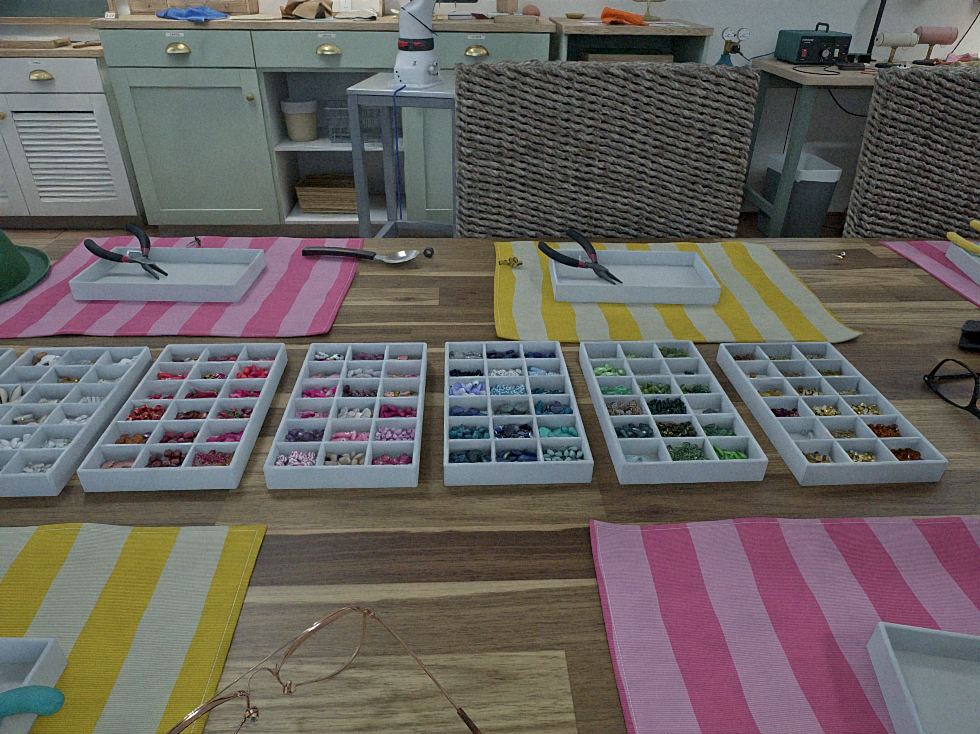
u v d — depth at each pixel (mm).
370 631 436
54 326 783
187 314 817
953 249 999
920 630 412
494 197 1057
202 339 766
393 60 2697
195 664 412
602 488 559
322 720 384
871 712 392
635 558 491
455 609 452
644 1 2898
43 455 561
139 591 459
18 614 440
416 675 410
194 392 659
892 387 700
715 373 719
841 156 3433
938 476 567
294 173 3238
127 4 2936
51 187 3043
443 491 553
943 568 486
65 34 2986
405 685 404
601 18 2718
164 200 2965
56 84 2809
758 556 491
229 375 662
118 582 466
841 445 589
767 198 3205
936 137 1061
